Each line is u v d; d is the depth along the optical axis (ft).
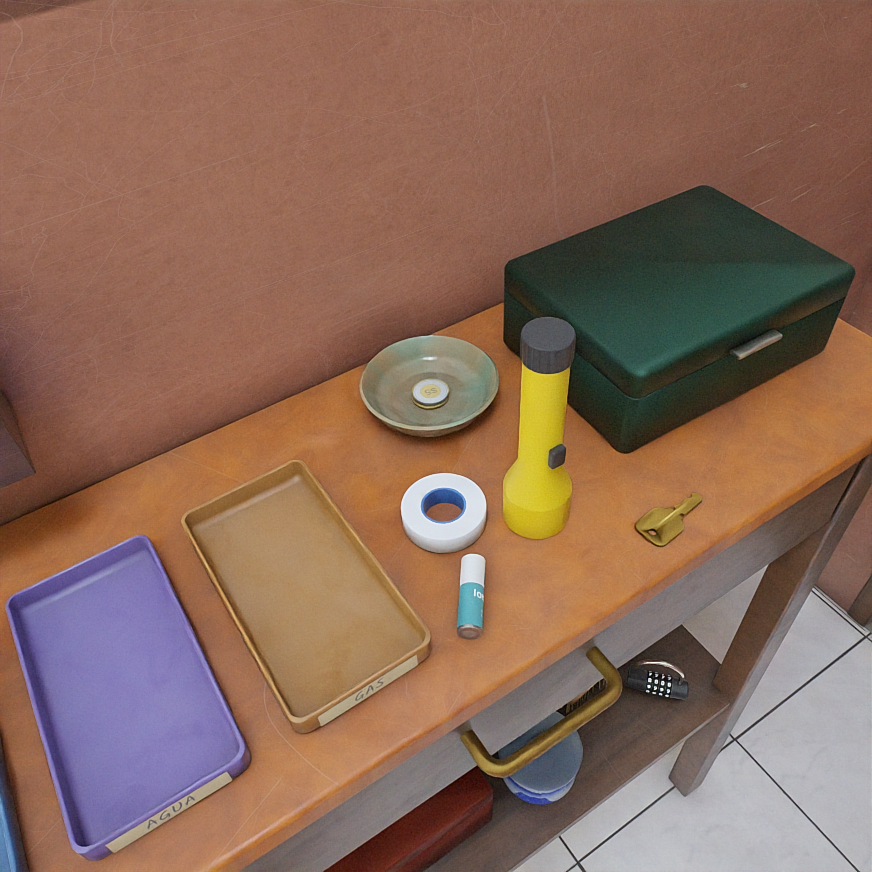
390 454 1.741
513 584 1.488
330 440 1.781
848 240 3.058
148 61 1.286
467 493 1.589
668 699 2.994
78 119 1.280
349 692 1.292
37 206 1.327
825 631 4.294
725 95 2.132
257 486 1.644
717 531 1.550
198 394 1.759
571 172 1.985
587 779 2.803
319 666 1.382
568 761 2.789
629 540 1.546
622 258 1.800
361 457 1.739
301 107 1.480
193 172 1.441
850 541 4.118
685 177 2.253
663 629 1.854
